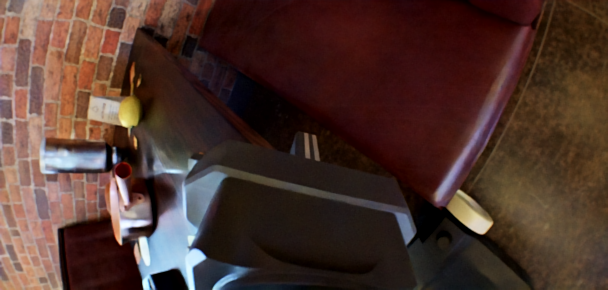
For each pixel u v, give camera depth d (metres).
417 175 0.427
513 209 0.590
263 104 1.409
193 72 1.163
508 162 0.613
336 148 1.075
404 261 0.080
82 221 1.104
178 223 0.430
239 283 0.064
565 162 0.471
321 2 0.588
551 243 0.478
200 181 0.101
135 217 0.489
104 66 0.848
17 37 0.513
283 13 0.682
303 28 0.628
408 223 0.107
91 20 0.709
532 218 0.539
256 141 0.297
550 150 0.511
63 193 0.954
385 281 0.071
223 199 0.086
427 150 0.416
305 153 0.148
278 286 0.061
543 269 0.482
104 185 1.120
